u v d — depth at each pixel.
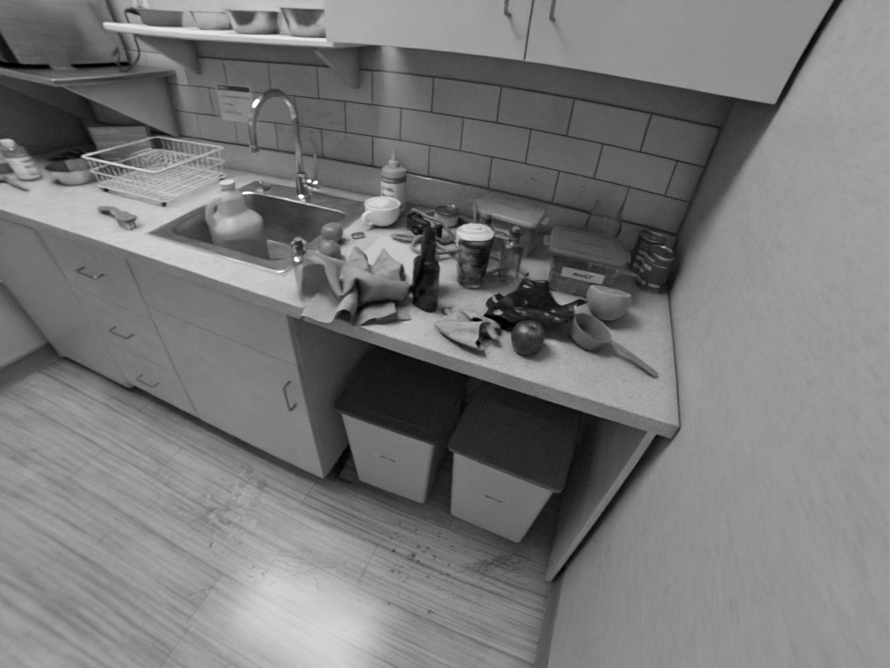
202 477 1.498
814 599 0.315
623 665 0.607
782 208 0.549
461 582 1.293
